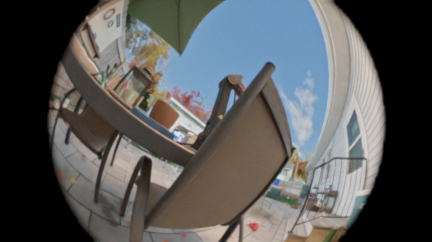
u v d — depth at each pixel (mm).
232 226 420
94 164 434
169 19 943
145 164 257
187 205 191
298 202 3496
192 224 232
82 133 215
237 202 302
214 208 245
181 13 864
